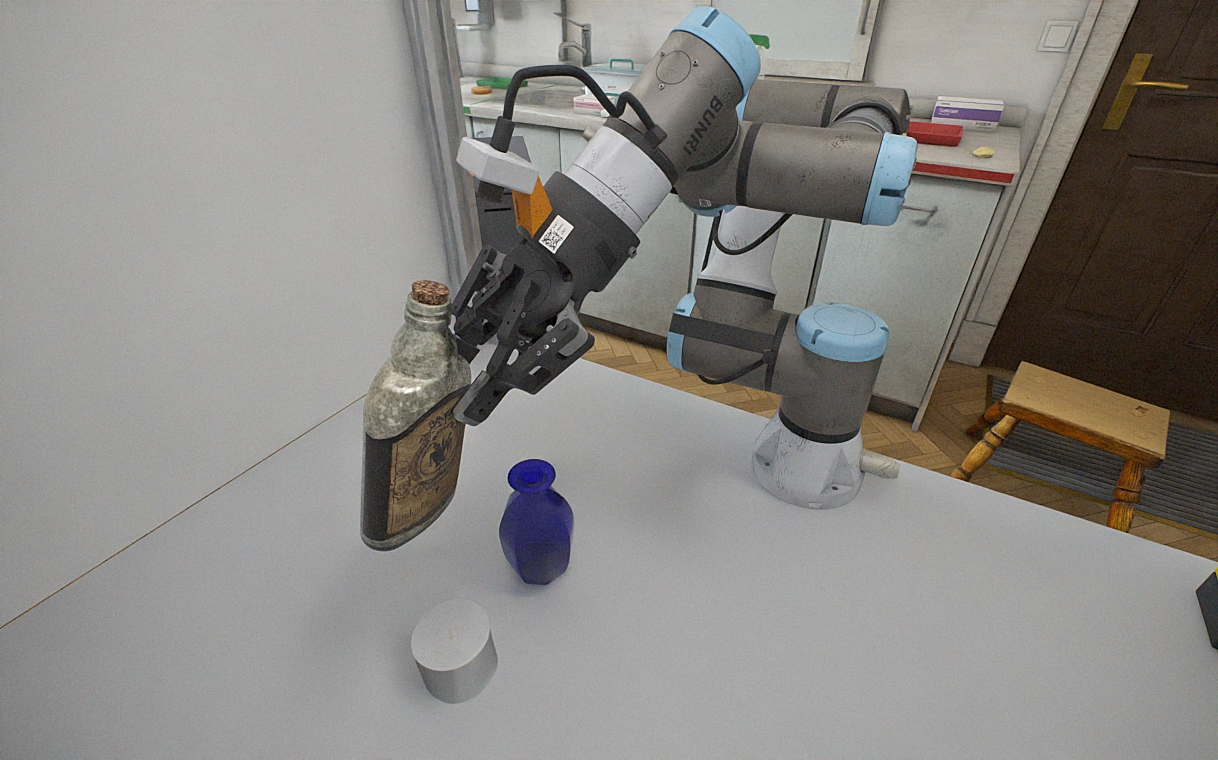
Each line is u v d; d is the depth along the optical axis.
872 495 0.665
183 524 0.629
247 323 0.647
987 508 0.649
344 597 0.555
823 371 0.573
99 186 0.500
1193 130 1.732
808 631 0.526
